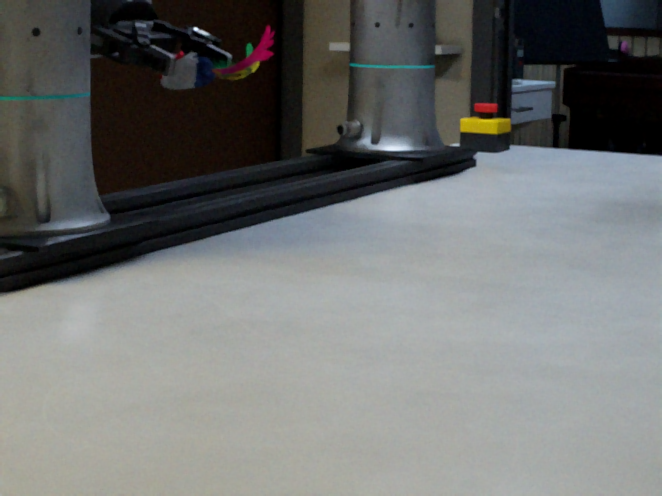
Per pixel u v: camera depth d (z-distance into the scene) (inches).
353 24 76.02
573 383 34.63
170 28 56.41
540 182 75.38
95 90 135.96
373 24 74.78
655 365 36.45
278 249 53.16
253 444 29.43
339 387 34.03
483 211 64.08
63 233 47.20
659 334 40.02
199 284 46.25
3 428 29.99
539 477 27.53
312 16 163.65
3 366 35.20
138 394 33.02
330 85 163.81
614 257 52.66
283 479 27.25
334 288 46.00
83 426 30.36
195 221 54.56
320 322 41.02
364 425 30.94
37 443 29.04
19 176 46.85
